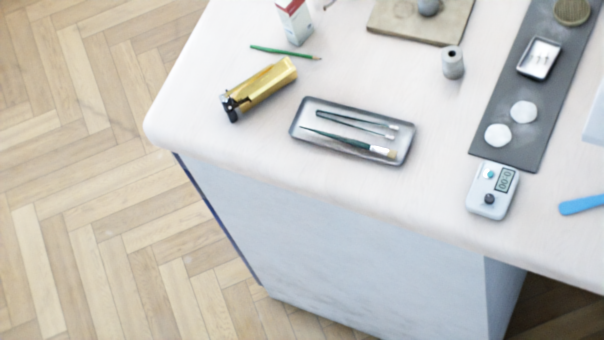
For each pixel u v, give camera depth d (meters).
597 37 1.698
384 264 1.937
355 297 2.246
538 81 1.673
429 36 1.742
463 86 1.700
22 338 2.676
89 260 2.747
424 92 1.709
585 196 1.572
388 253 1.866
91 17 3.139
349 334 2.521
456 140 1.656
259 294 2.613
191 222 2.745
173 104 1.788
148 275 2.695
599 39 1.696
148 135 1.782
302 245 2.055
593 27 1.708
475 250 1.600
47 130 2.971
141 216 2.782
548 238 1.551
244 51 1.814
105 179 2.858
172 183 2.813
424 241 1.724
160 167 2.844
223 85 1.788
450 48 1.672
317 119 1.720
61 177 2.887
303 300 2.478
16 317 2.707
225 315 2.603
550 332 2.436
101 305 2.679
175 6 3.101
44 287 2.734
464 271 1.776
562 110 1.647
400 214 1.618
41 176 2.900
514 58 1.701
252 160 1.708
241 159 1.714
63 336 2.657
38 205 2.857
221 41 1.833
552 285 2.488
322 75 1.761
